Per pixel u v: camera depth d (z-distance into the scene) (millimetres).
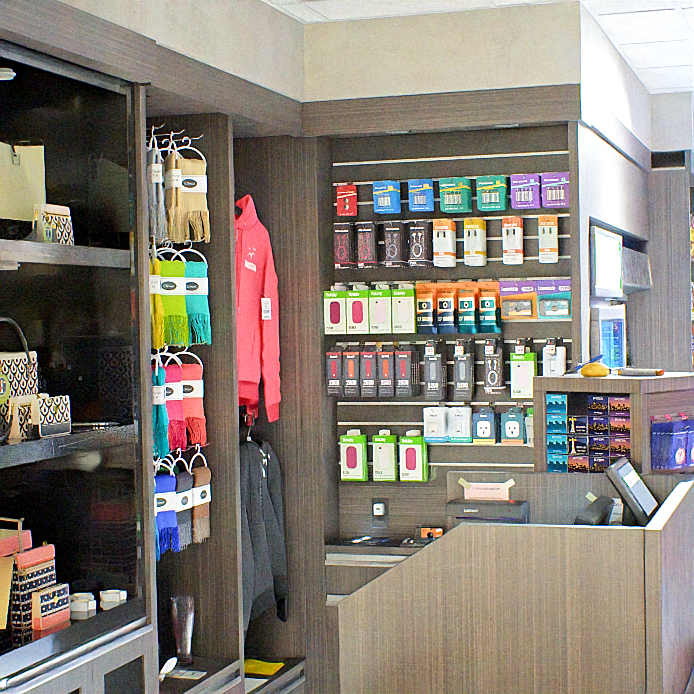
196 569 4801
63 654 3670
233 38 4649
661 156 7411
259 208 5402
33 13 3437
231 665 4695
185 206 4661
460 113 5128
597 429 3632
